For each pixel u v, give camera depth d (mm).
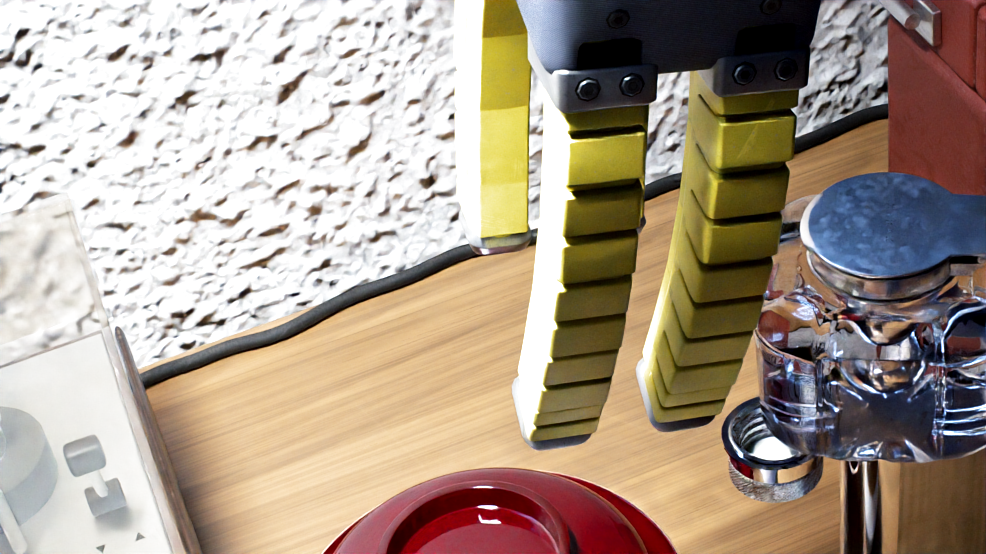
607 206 332
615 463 654
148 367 734
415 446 676
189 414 708
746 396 671
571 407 382
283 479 672
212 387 719
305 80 701
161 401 717
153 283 731
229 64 684
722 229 342
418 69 718
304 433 690
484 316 729
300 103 707
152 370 722
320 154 724
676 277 368
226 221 727
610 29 308
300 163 723
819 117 812
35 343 726
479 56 403
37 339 725
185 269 733
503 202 430
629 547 514
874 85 813
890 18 665
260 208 729
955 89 625
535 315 371
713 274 351
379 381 707
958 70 616
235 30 676
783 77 322
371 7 693
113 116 678
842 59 797
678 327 372
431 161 747
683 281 364
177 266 730
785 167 338
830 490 628
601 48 320
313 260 755
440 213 765
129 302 732
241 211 726
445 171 753
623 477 648
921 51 645
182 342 754
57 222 697
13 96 657
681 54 315
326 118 715
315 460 678
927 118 656
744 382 677
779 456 462
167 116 687
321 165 728
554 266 343
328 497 661
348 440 684
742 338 372
